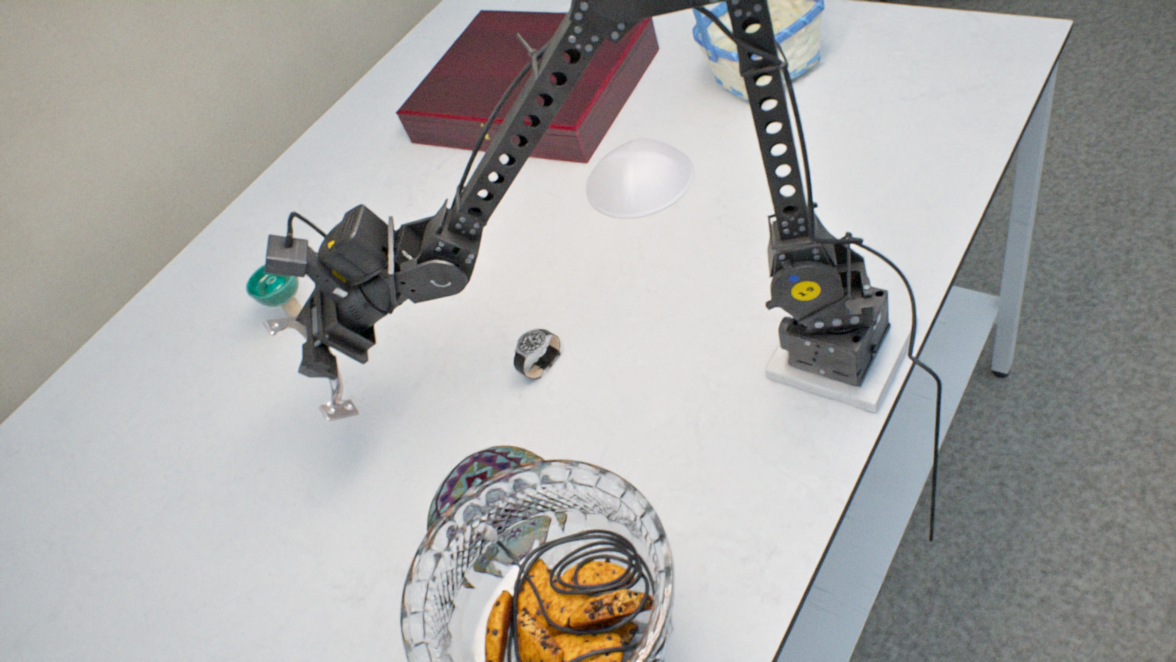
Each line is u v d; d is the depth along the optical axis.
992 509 1.844
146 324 1.463
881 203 1.237
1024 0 2.864
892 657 1.710
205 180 1.730
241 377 1.329
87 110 1.513
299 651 1.019
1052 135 2.464
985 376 2.043
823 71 1.451
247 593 1.085
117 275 1.631
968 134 1.281
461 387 1.211
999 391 2.010
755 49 0.756
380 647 0.998
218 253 1.539
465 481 1.040
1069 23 1.379
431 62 1.768
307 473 1.182
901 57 1.426
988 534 1.814
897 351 1.057
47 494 1.273
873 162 1.292
